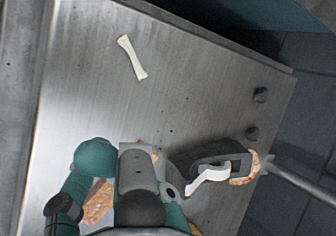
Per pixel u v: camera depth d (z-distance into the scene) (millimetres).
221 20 748
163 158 409
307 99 642
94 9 275
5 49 308
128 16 298
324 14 524
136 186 77
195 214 512
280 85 524
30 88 338
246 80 458
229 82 435
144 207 68
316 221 600
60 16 259
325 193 530
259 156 575
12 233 340
